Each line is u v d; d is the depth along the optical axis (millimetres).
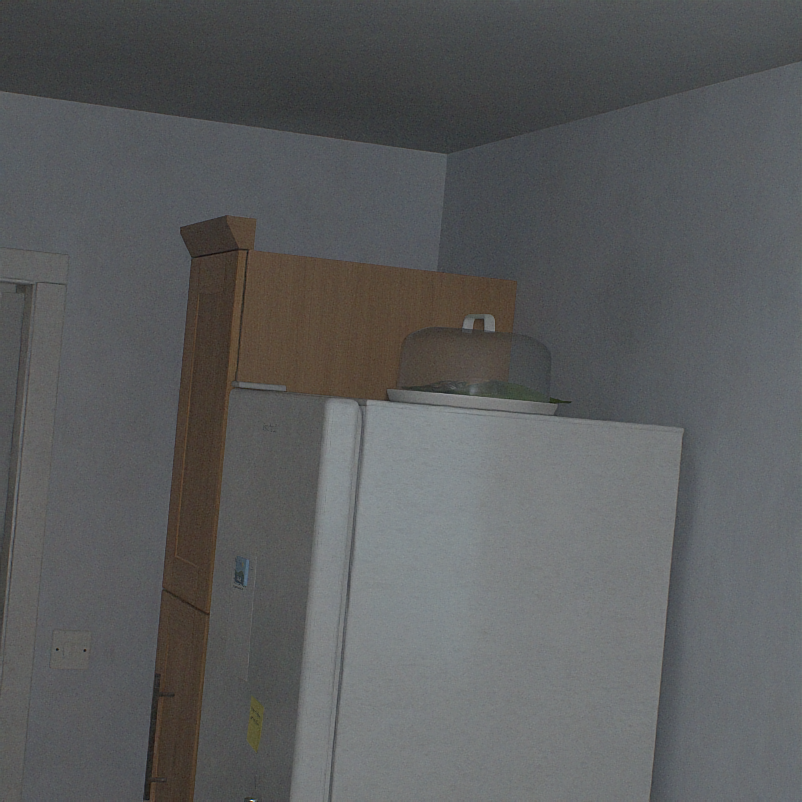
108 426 3927
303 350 3574
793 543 2694
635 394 3206
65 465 3898
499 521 2861
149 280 3947
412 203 4152
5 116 3829
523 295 3702
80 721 3927
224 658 3184
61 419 3891
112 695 3950
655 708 2969
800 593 2665
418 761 2827
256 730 2959
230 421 3280
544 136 3670
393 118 3717
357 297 3609
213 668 3248
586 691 2924
